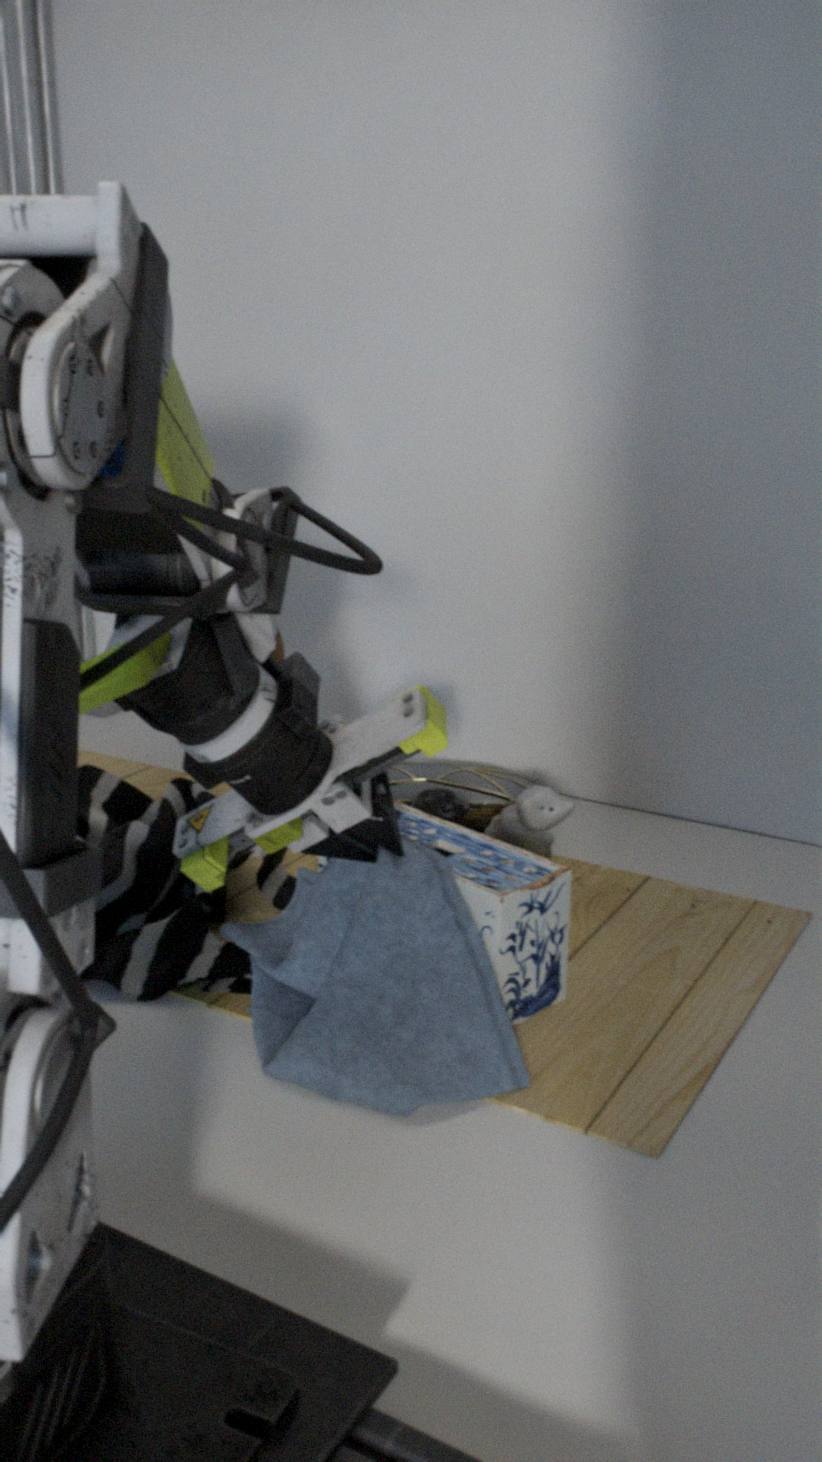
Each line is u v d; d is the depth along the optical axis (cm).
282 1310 45.9
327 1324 50.1
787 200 87.2
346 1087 63.8
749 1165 60.0
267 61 104.9
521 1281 52.5
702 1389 47.1
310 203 106.3
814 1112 64.1
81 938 38.5
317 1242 54.7
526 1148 61.1
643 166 91.6
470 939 68.9
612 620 102.0
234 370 114.6
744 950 80.5
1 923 35.7
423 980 68.6
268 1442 40.4
